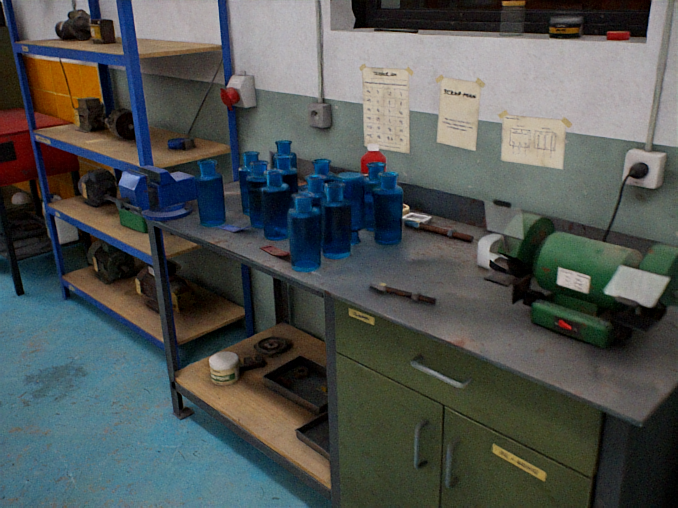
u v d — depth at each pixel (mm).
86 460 2450
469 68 1999
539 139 1900
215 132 3049
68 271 4089
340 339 1758
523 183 1978
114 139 3127
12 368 3059
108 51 2614
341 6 2367
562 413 1317
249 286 3171
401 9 2338
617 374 1310
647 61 1636
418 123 2196
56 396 2839
